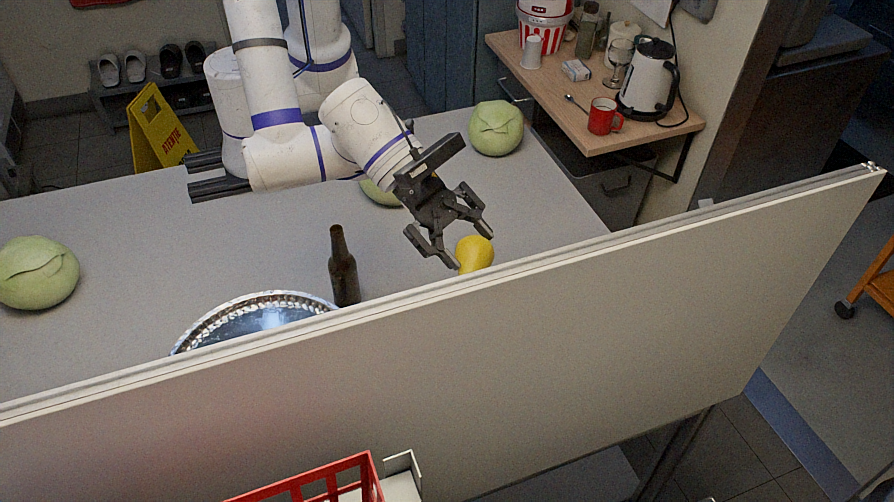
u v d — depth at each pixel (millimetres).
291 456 753
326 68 1436
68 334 1291
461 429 873
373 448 816
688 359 1003
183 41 3280
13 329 1297
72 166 2987
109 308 1341
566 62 2212
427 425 827
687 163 2162
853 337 2348
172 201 1589
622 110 2022
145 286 1387
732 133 2006
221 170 1681
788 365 2253
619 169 2177
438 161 914
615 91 2139
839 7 4408
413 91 3518
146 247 1472
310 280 1408
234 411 649
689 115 2042
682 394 1102
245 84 1037
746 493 1916
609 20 2383
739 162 2247
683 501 1895
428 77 3145
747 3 1747
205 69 1427
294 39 1407
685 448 1405
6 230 1504
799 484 1939
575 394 934
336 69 1454
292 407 683
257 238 1500
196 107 3242
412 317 651
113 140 3140
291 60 1439
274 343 606
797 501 1901
